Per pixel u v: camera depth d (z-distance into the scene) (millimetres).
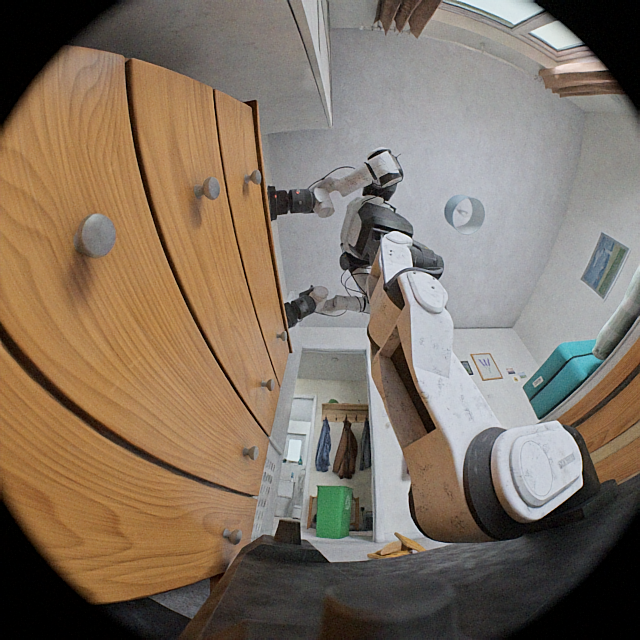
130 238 141
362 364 3351
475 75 880
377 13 557
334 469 2394
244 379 410
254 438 439
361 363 3336
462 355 2352
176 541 135
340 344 2620
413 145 1442
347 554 714
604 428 260
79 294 95
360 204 848
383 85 1129
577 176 1096
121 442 132
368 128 1397
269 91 452
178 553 127
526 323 2344
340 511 1375
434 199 1729
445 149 1411
